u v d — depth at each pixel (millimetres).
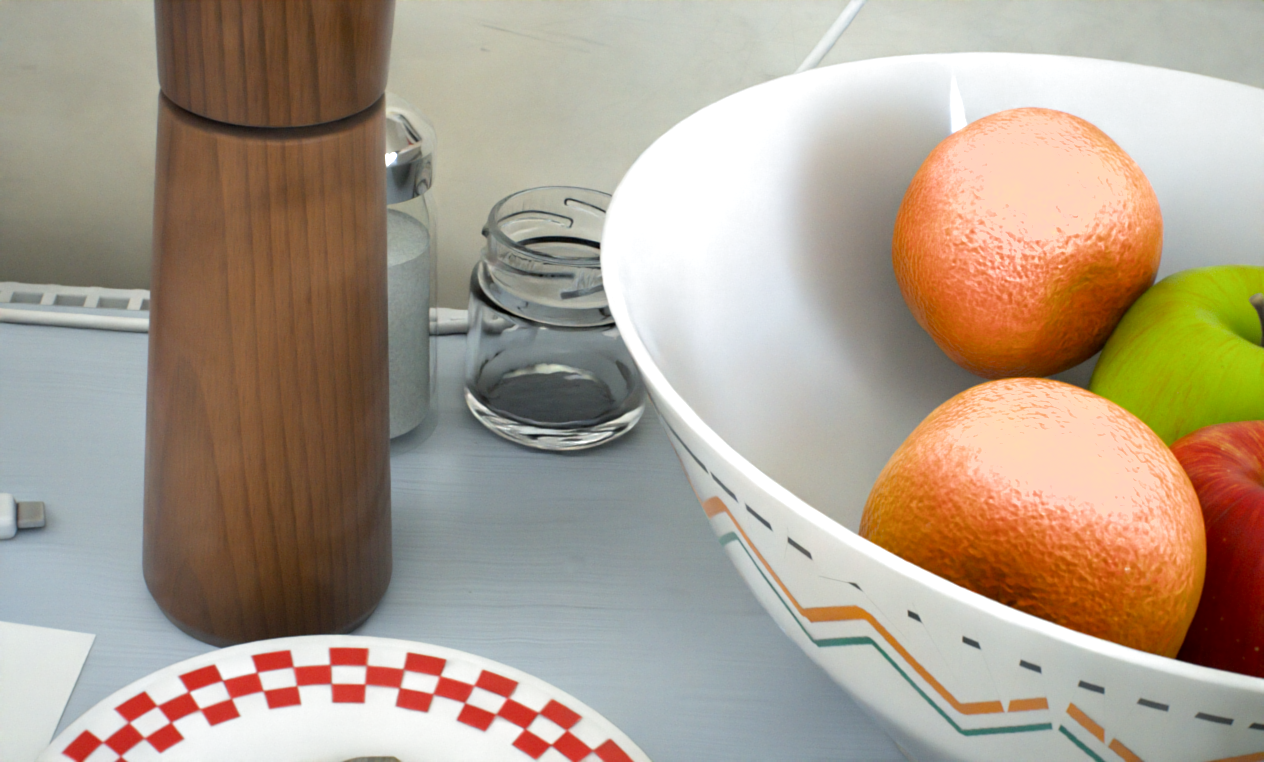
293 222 399
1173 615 350
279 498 428
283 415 419
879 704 373
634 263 419
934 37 664
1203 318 447
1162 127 517
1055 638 314
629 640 466
